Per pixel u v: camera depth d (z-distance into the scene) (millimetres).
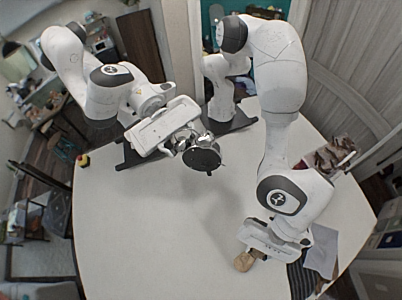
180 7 445
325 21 476
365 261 628
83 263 426
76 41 218
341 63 551
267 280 410
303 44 773
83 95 292
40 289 347
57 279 734
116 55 2396
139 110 315
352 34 375
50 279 703
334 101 732
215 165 362
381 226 795
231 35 239
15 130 1542
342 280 704
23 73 1367
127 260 467
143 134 309
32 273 656
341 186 595
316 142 770
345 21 363
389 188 1122
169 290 405
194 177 683
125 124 575
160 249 503
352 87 555
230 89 655
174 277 438
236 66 513
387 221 722
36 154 1797
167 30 524
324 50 616
